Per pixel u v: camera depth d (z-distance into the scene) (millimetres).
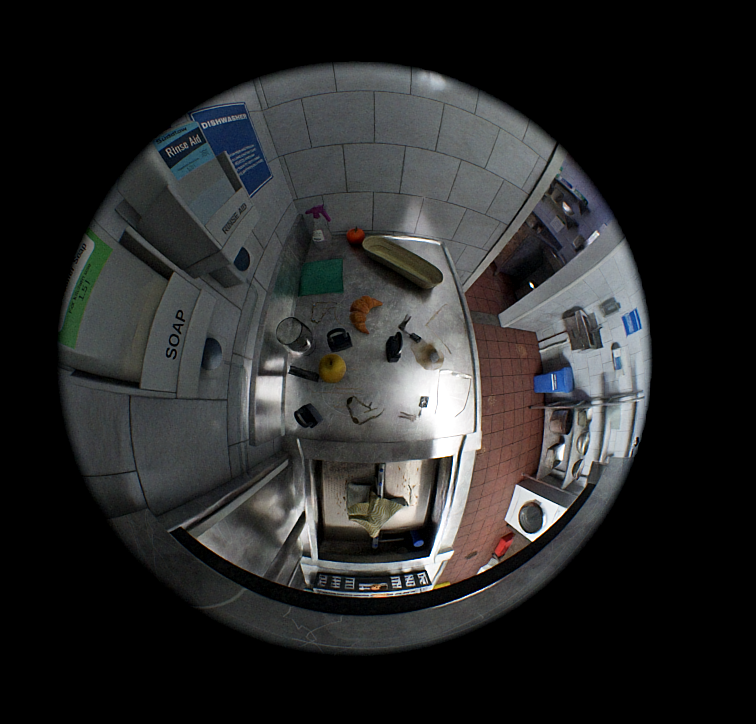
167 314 80
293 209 451
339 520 488
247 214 151
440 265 569
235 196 113
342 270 577
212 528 101
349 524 481
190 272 145
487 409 1237
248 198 137
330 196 428
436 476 504
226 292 250
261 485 263
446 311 520
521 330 1384
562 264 641
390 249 563
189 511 87
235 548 115
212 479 176
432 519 420
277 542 241
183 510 81
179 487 103
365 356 500
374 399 471
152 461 77
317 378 449
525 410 1175
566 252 538
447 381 468
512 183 177
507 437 1139
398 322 519
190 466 140
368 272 570
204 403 203
